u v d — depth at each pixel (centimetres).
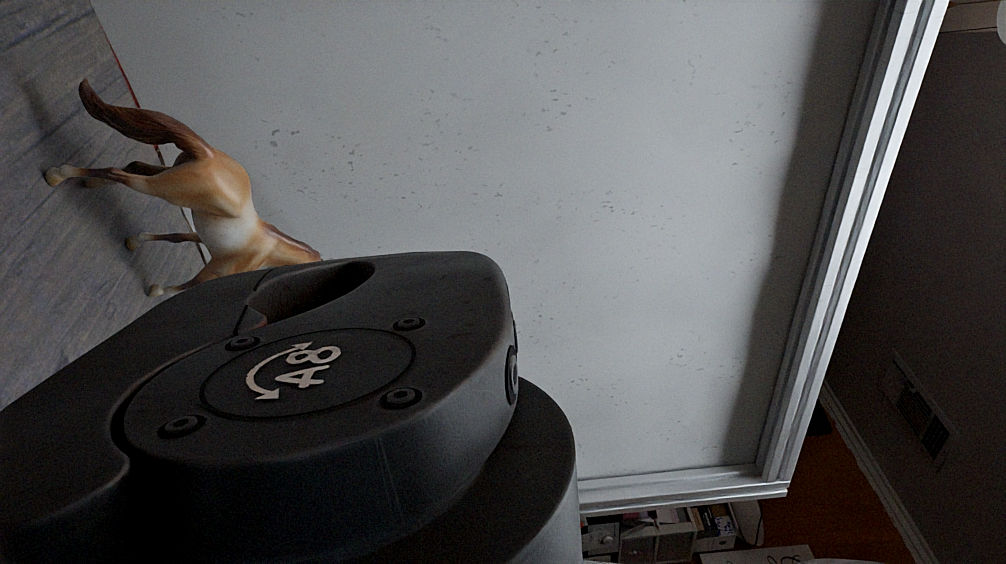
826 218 75.3
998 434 179.5
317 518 6.6
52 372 47.3
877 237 224.8
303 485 6.5
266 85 62.8
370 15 59.4
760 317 86.5
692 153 70.7
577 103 66.6
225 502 6.5
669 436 100.0
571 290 80.7
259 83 62.6
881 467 236.4
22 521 5.8
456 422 7.5
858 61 66.4
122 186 58.6
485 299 10.4
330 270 14.9
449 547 6.9
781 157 72.0
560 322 84.2
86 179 53.5
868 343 236.4
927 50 61.4
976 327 183.4
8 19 46.6
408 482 7.0
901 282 214.2
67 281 49.8
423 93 64.6
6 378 42.9
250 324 10.2
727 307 85.0
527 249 76.5
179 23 58.4
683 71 65.4
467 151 68.5
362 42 60.9
